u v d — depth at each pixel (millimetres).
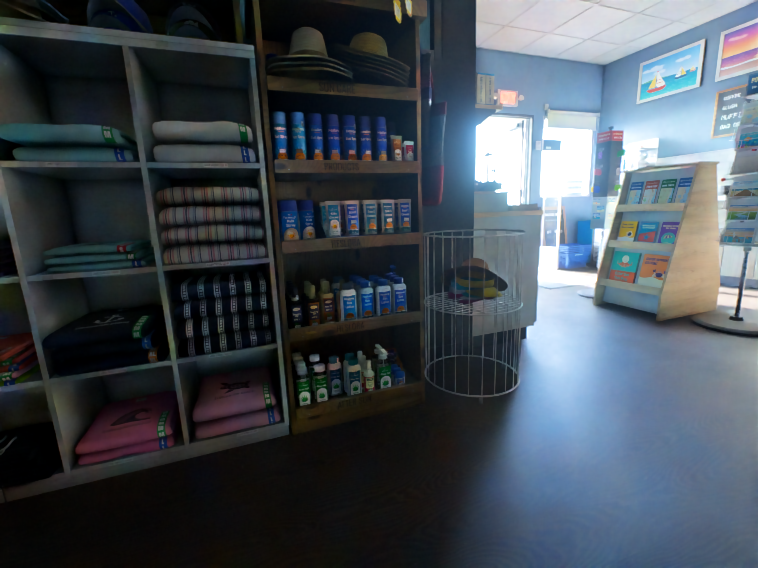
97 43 1045
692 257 2668
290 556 940
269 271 1374
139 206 1466
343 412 1521
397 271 1756
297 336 1369
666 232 2717
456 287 1741
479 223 2116
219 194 1241
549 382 1808
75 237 1409
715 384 1726
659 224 2786
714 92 4055
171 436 1309
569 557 909
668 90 4463
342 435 1442
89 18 1110
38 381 1128
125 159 1107
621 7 3697
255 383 1495
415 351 1651
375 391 1533
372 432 1454
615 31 4212
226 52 1154
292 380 1416
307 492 1154
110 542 1001
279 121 1248
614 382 1783
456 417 1536
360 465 1267
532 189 5138
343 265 1733
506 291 2269
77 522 1072
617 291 3039
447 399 1684
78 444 1191
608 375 1857
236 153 1198
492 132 5671
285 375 1512
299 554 945
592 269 4839
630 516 1021
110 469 1252
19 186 1090
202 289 1254
